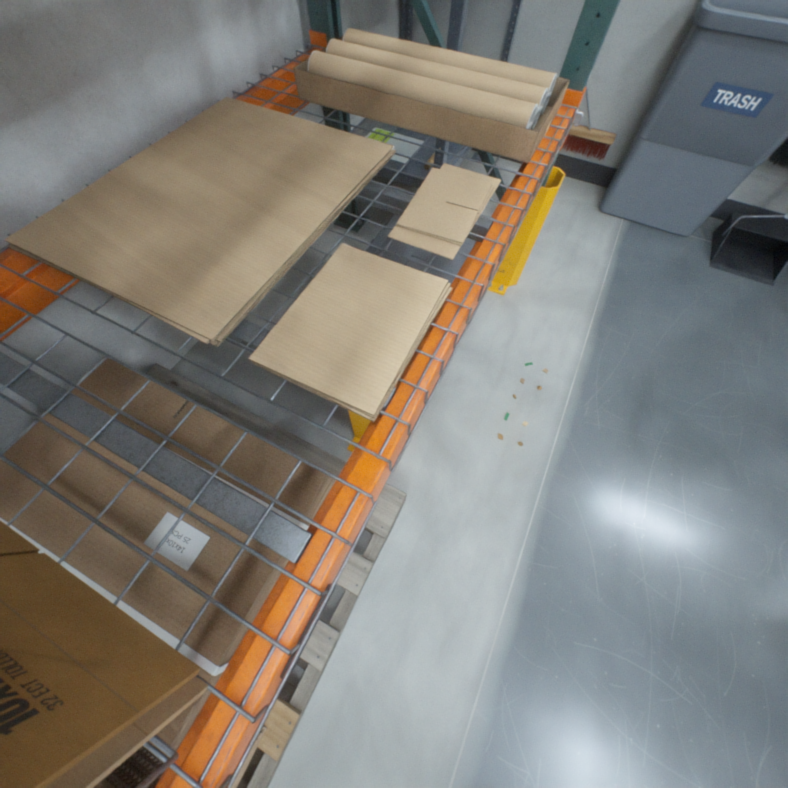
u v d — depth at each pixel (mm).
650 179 1617
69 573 414
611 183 1760
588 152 1801
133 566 588
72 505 455
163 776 373
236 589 574
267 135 848
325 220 706
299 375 523
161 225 687
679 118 1405
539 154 874
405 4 1693
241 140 836
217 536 611
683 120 1404
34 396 540
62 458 674
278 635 397
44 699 263
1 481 652
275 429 1112
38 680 275
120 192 736
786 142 1485
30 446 685
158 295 601
